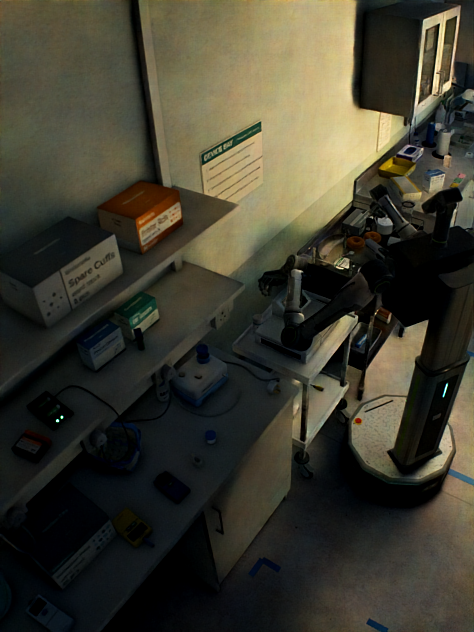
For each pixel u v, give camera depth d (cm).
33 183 137.4
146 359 166.2
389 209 255.8
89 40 134.5
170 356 169.3
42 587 150.3
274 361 237.0
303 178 270.5
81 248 132.8
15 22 114.3
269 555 246.2
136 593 233.3
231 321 258.5
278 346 240.4
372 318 274.6
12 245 138.7
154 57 152.9
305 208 284.7
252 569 241.0
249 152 219.3
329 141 281.4
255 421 198.9
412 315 200.0
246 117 209.5
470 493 263.9
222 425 198.2
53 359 166.6
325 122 269.7
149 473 182.9
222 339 257.2
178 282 196.9
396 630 213.2
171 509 171.5
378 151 350.7
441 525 251.5
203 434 195.3
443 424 238.6
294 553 246.3
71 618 140.7
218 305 185.2
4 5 110.1
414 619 216.2
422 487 248.3
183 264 205.9
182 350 182.7
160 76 162.0
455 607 218.3
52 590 149.7
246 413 202.1
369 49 275.0
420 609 219.5
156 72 159.9
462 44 380.2
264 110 218.5
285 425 219.8
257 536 254.4
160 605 228.6
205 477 180.8
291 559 244.0
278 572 239.2
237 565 243.0
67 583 151.0
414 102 278.1
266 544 250.8
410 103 279.6
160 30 154.2
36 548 146.6
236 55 189.6
